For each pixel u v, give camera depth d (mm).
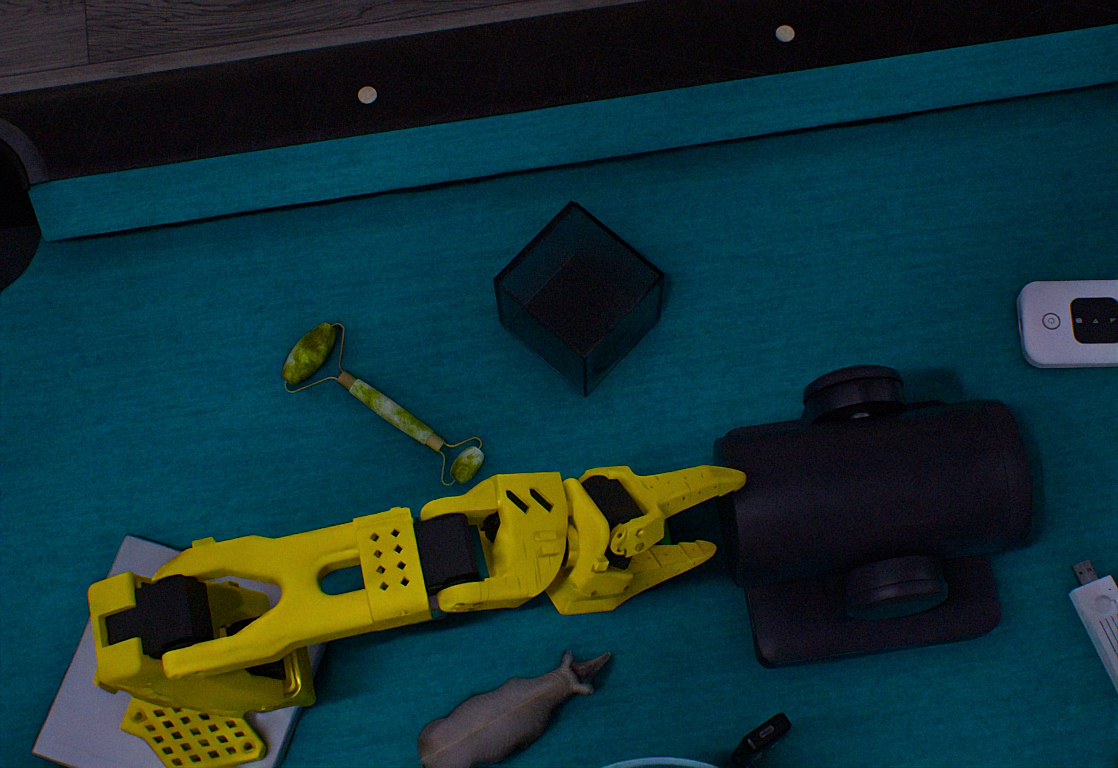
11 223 1289
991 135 1173
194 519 1086
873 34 1155
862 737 1034
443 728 984
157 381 1118
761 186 1161
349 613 801
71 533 1083
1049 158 1166
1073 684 1043
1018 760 1028
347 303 1135
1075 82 1142
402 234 1152
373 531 806
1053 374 1113
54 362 1123
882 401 947
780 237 1148
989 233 1148
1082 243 1144
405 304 1135
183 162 1128
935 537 921
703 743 1034
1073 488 1086
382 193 1163
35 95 1154
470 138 1131
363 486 1092
